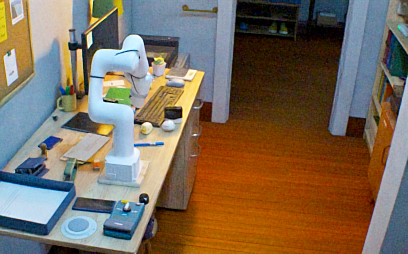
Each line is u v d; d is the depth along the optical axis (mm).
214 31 3696
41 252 1708
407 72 3249
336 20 5933
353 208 3068
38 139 2186
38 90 2277
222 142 3749
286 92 4628
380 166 2748
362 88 3728
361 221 2952
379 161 2784
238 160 3531
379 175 2748
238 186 3245
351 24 3494
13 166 1983
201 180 3290
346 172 3440
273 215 2985
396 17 3409
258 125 4016
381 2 3404
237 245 2734
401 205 1397
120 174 1887
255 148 3689
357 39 3538
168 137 2253
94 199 1801
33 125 2264
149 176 1969
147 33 3780
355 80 3707
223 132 3888
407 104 1372
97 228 1672
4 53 1893
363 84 3711
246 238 2789
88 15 2817
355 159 3601
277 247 2729
